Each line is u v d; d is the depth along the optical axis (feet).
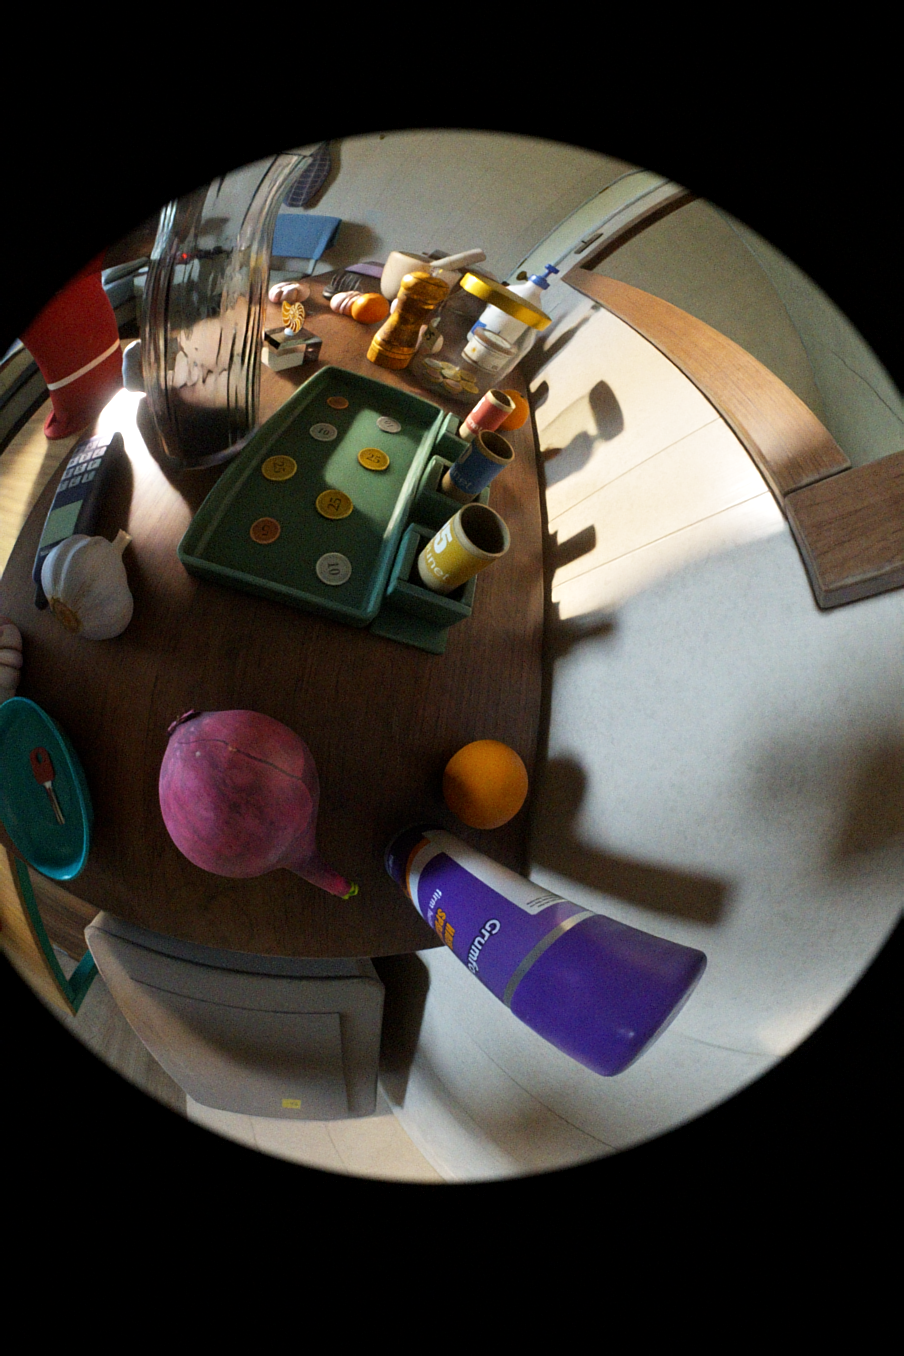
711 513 0.423
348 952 0.420
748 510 0.341
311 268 2.025
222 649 0.449
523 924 0.227
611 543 0.685
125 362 0.203
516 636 0.749
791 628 0.270
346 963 0.779
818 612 0.220
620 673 0.607
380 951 0.448
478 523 0.471
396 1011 0.946
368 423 0.651
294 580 0.516
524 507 0.869
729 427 0.340
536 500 0.909
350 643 0.561
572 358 0.888
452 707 0.634
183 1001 0.302
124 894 0.234
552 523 0.922
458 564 0.449
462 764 0.498
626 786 0.520
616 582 0.658
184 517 0.432
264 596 0.479
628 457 0.638
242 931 0.340
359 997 0.656
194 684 0.415
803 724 0.228
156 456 0.393
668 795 0.429
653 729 0.502
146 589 0.385
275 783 0.285
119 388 0.475
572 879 0.547
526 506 0.875
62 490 0.217
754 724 0.314
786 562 0.276
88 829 0.197
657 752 0.480
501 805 0.457
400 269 0.633
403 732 0.577
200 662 0.426
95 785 0.272
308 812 0.321
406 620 0.600
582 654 0.722
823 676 0.206
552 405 1.006
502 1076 0.285
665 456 0.524
